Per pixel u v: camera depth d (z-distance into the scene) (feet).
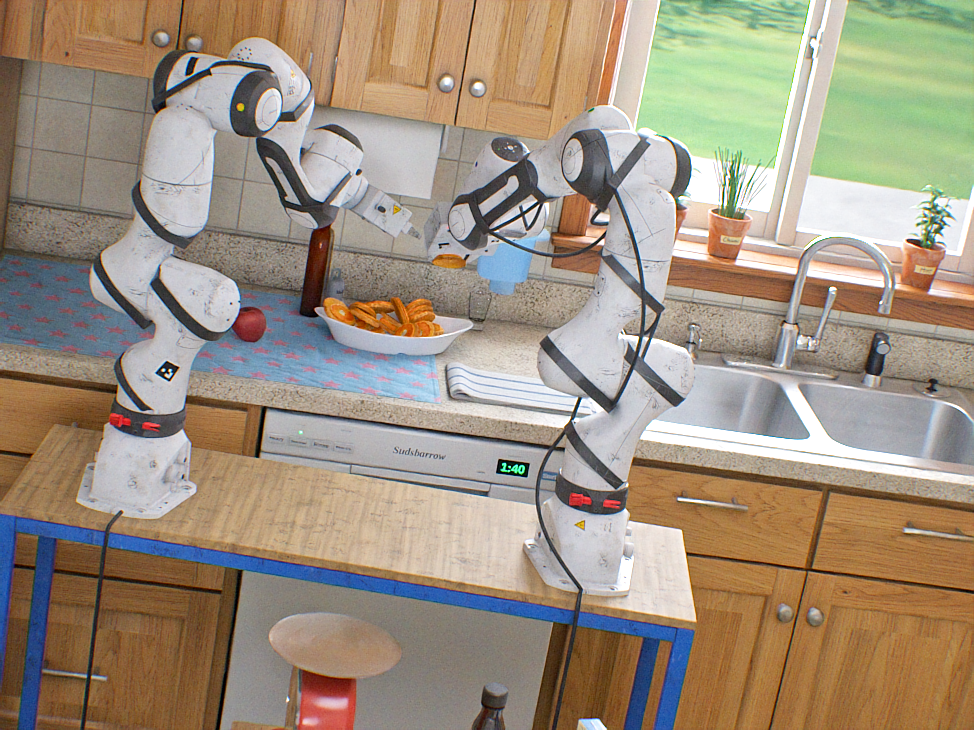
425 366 12.851
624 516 10.958
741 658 12.911
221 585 12.494
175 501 10.777
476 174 11.908
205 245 13.775
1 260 13.425
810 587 12.765
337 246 13.882
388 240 13.893
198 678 12.685
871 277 14.284
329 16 12.412
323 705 7.640
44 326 12.322
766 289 14.168
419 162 13.021
